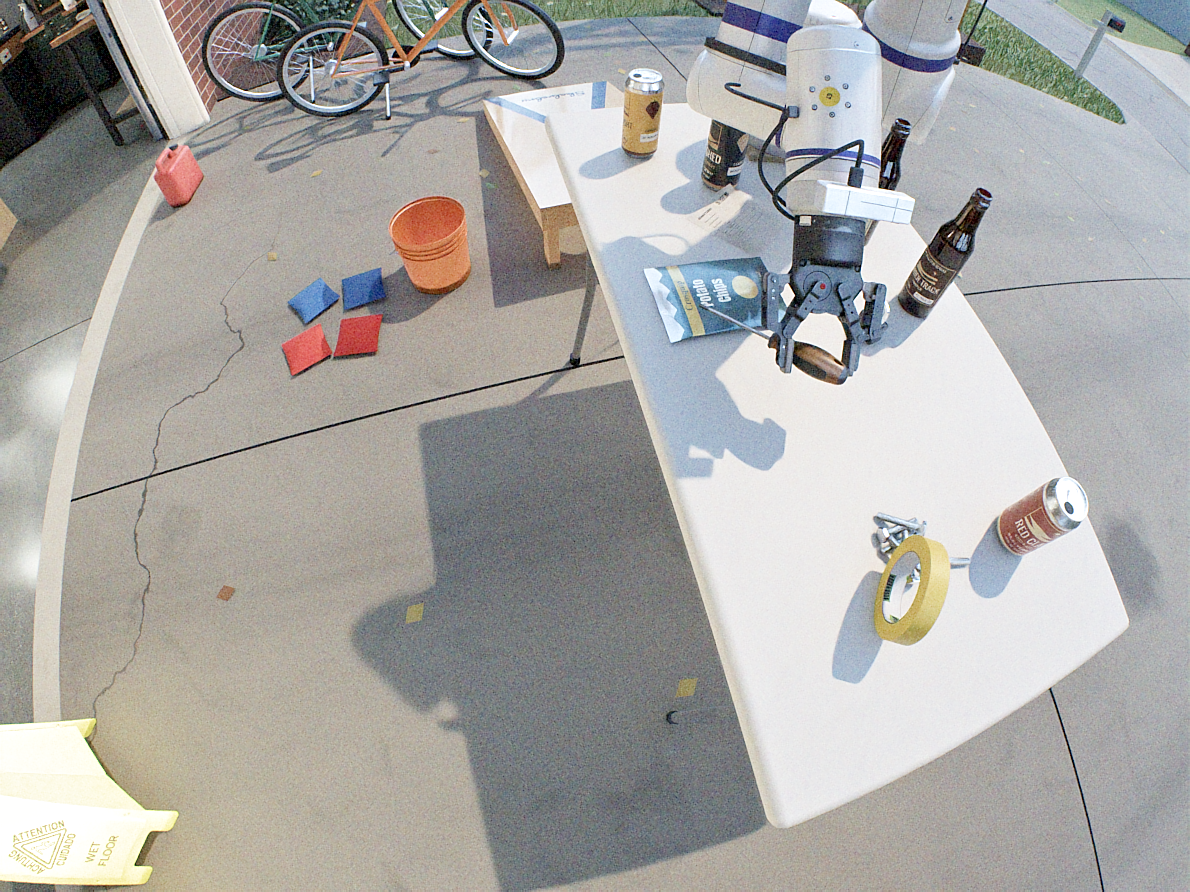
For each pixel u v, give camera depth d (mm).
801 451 633
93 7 1513
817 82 425
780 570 564
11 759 612
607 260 772
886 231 842
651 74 775
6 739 640
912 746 469
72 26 1641
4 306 1759
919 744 470
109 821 727
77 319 1687
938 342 726
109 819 729
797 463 625
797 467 623
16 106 2349
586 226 815
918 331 734
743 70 545
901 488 612
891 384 685
